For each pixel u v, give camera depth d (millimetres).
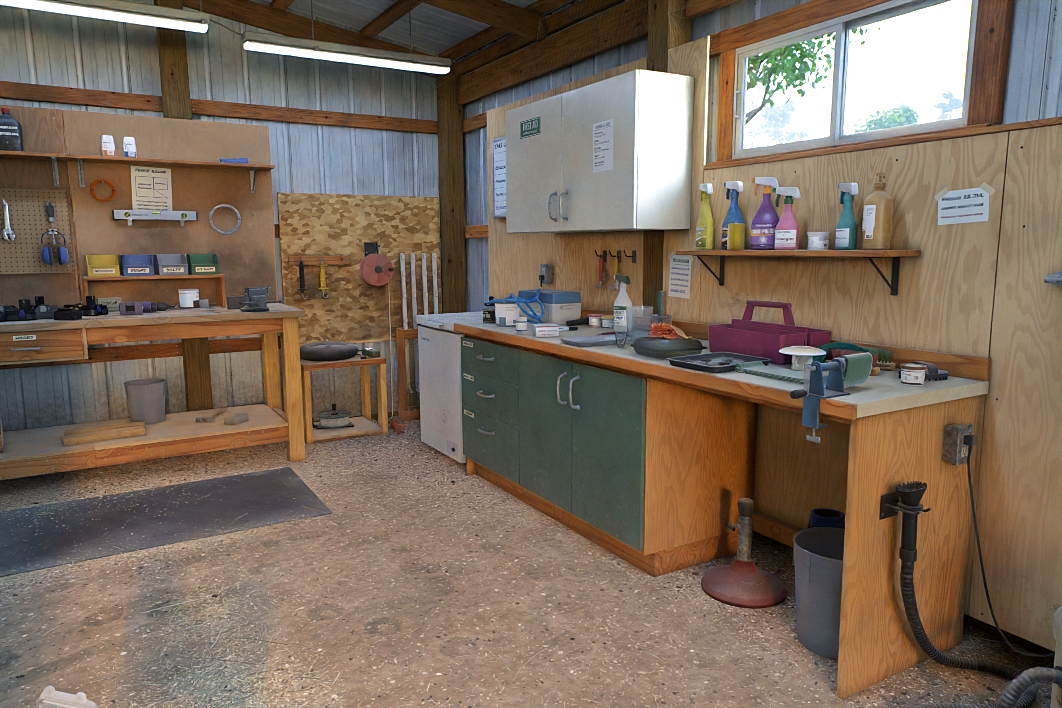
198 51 4664
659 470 2804
